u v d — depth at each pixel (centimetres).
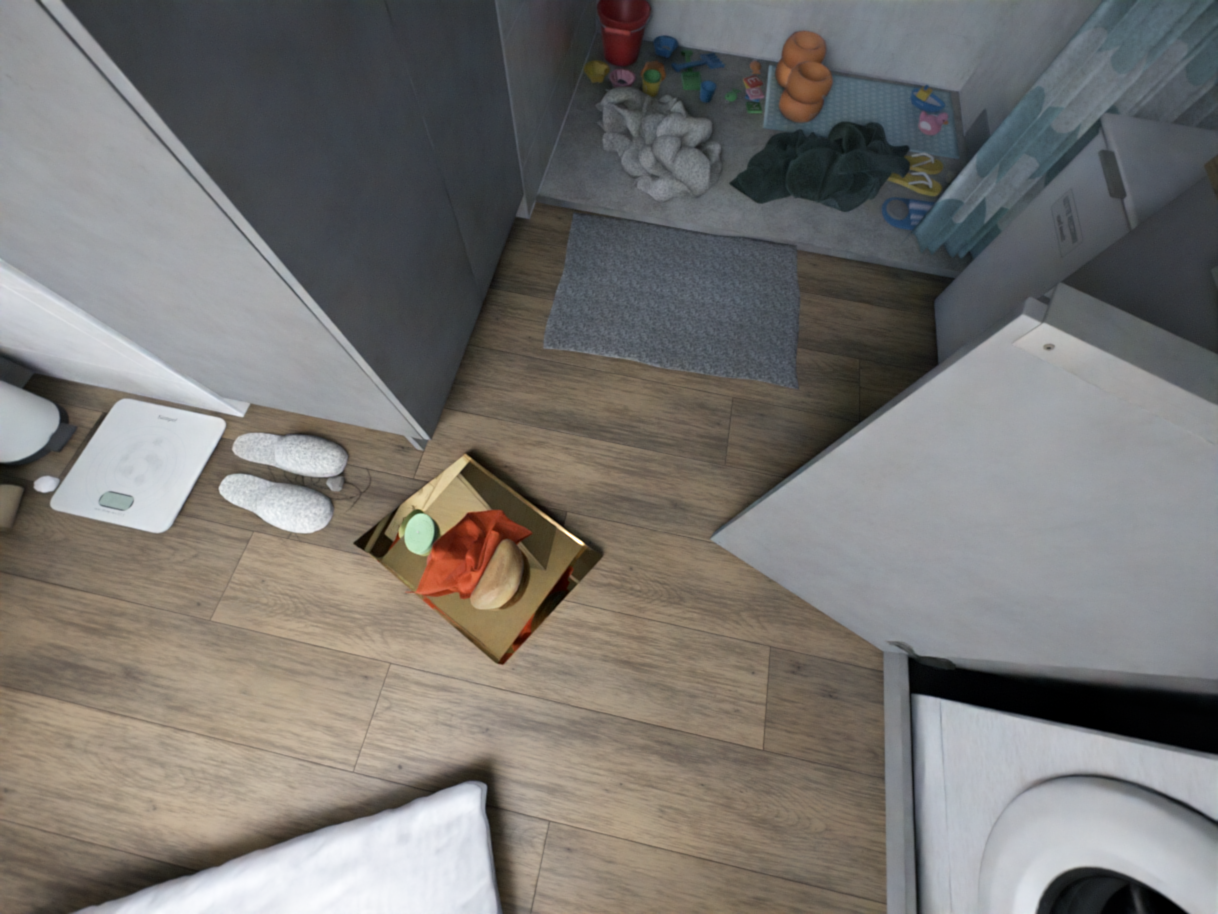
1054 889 61.6
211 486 110.4
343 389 87.9
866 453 50.6
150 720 92.7
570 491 112.6
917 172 153.5
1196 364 28.9
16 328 92.5
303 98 52.7
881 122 165.5
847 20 162.1
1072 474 37.6
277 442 109.6
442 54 78.7
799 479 63.1
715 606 103.9
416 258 83.8
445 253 94.4
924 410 41.2
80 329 85.7
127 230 54.7
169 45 38.5
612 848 87.4
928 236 133.4
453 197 92.9
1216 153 87.0
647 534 109.3
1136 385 29.5
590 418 119.9
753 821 89.6
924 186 152.6
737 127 162.6
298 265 57.0
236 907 75.5
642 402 122.1
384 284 75.6
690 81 170.5
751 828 89.2
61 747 90.6
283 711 94.0
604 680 97.8
